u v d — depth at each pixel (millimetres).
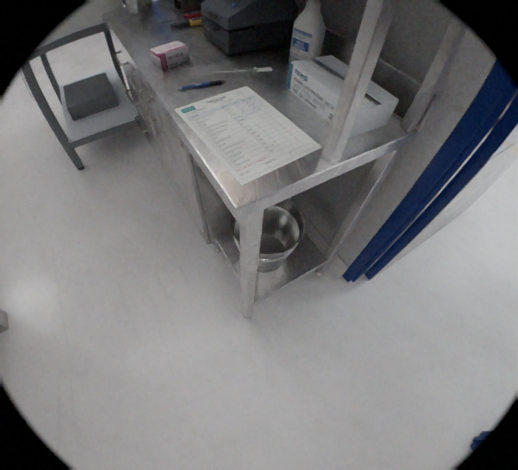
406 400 1085
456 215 1480
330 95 561
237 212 465
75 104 1533
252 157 525
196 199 968
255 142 550
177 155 908
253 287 898
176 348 1153
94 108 1618
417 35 560
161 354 1134
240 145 542
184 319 1223
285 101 642
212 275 1348
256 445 975
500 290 1398
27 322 1144
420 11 516
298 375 1126
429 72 496
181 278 1329
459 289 1389
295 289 1336
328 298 1322
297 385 1105
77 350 1107
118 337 1156
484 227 1643
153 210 1539
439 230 1571
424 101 538
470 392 1101
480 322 1290
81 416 967
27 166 1683
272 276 1149
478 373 1149
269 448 971
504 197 1822
